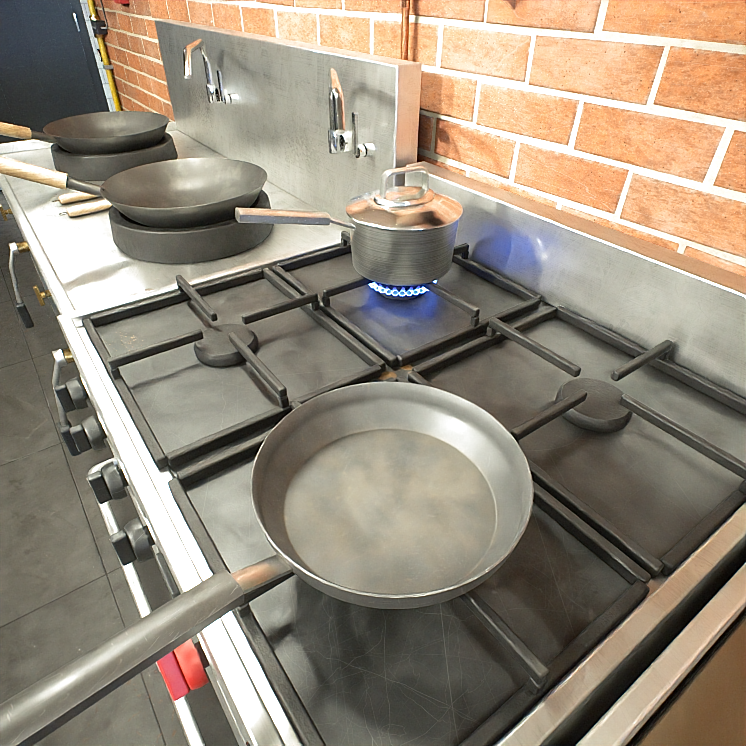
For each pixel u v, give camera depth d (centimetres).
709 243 74.0
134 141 154.4
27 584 137.1
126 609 131.8
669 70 70.5
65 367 212.5
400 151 104.8
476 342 75.4
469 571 42.7
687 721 34.7
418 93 100.6
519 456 47.3
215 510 53.6
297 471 51.2
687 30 67.4
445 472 51.2
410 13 103.9
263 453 47.6
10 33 341.8
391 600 36.5
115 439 58.9
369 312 85.1
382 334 79.9
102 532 149.9
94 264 111.1
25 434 181.6
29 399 196.5
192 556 49.4
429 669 41.4
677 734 34.1
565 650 41.1
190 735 55.4
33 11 343.0
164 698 115.7
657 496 55.3
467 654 42.3
